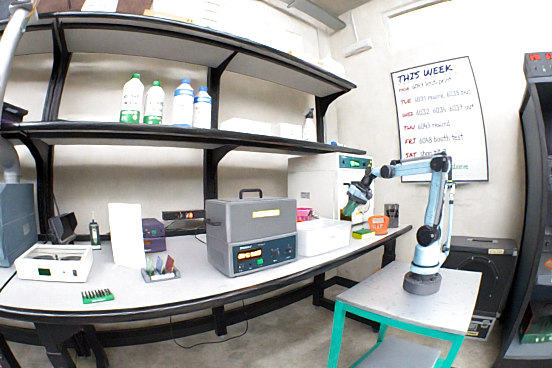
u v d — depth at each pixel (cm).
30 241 55.9
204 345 122.4
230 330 143.9
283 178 183.3
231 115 156.8
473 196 122.3
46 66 77.3
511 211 95.5
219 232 69.1
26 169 75.1
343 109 219.1
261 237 71.8
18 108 49.2
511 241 86.1
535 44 58.0
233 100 157.7
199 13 138.5
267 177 174.2
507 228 97.0
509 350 45.4
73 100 93.0
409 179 165.6
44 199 76.1
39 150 63.3
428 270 64.6
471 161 122.7
